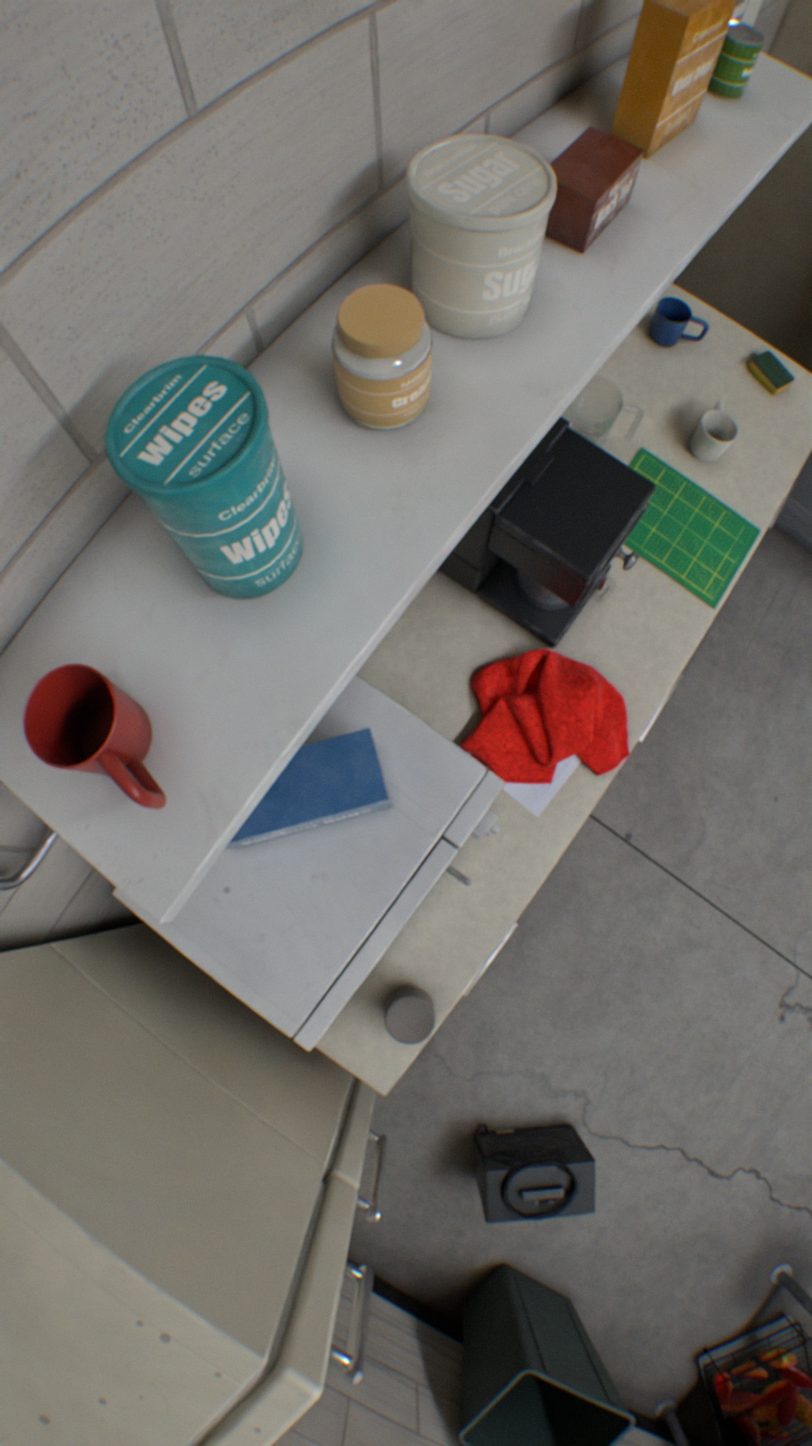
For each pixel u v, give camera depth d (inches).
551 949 80.81
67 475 20.68
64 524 22.08
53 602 23.40
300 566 23.60
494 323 24.41
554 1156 68.43
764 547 89.67
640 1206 75.19
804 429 53.77
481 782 37.92
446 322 24.56
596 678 47.59
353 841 37.27
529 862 47.60
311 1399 19.17
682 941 80.92
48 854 35.84
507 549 40.76
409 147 22.87
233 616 23.30
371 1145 76.70
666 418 53.61
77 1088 28.14
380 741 38.17
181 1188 26.50
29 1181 20.51
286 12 13.87
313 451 24.37
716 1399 65.64
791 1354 67.01
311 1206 31.97
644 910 81.57
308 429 24.54
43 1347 19.07
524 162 19.84
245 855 37.10
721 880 82.16
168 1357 19.20
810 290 70.87
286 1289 24.18
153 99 13.24
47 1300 19.46
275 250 21.56
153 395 16.20
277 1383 19.27
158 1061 36.06
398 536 23.80
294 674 22.96
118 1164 25.13
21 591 22.17
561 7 22.28
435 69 20.25
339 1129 44.77
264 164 18.02
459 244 20.45
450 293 22.93
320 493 24.08
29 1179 20.60
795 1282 69.49
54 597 23.43
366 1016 45.80
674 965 80.43
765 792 84.00
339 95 17.99
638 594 50.89
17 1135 22.31
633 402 53.83
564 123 27.99
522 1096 77.80
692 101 26.14
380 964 46.40
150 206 15.89
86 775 22.36
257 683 22.91
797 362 81.89
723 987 79.93
